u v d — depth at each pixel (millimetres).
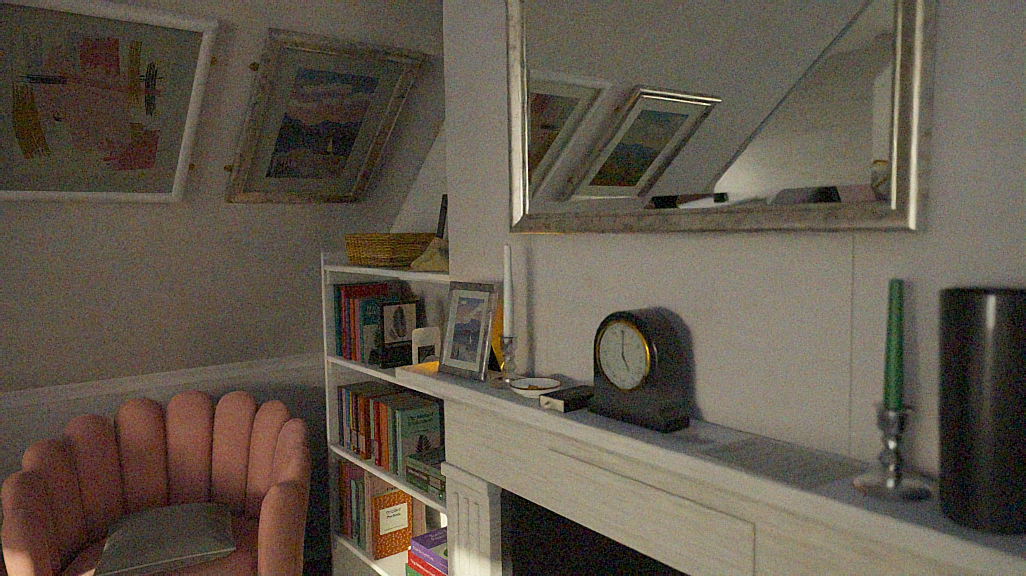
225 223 2202
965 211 843
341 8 1787
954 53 843
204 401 2597
